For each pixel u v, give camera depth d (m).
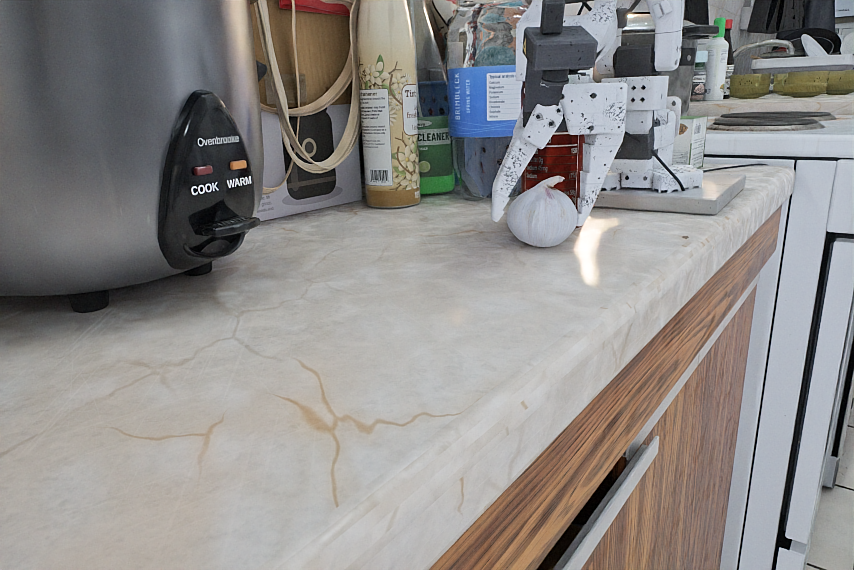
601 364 0.305
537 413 0.250
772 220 0.781
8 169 0.281
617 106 0.417
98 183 0.296
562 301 0.338
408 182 0.626
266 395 0.244
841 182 0.803
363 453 0.202
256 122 0.379
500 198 0.442
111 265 0.319
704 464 0.751
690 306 0.486
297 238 0.515
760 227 0.711
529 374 0.256
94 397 0.248
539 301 0.339
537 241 0.442
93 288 0.330
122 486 0.190
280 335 0.305
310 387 0.249
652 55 0.530
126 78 0.292
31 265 0.304
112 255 0.315
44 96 0.277
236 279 0.404
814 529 1.378
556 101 0.407
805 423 0.909
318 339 0.298
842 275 0.831
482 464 0.218
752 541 1.002
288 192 0.610
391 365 0.267
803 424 0.920
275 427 0.220
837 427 1.440
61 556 0.161
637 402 0.405
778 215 0.819
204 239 0.339
